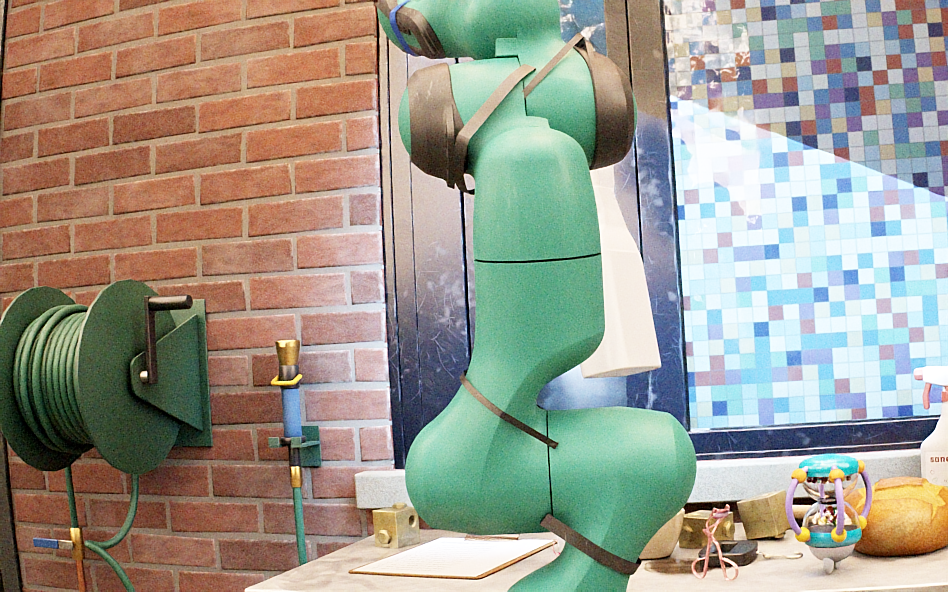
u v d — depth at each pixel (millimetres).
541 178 944
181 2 2299
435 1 1178
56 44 2358
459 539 1951
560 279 950
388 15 1324
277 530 2188
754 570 1581
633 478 968
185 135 2276
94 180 2313
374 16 2212
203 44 2279
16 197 2358
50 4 2369
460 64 1037
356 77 2209
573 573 962
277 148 2230
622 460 968
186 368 2180
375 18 2216
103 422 1910
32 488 2310
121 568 2087
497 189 950
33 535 2306
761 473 1975
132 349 2025
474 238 978
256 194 2233
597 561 961
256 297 2221
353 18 2216
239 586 2198
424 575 1647
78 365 1852
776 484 1969
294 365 2136
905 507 1571
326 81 2221
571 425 987
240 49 2261
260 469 2200
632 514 970
